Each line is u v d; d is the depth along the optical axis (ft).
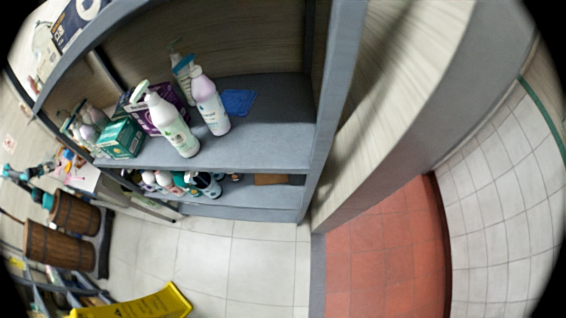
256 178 2.715
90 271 2.559
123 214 4.292
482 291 1.228
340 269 3.431
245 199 2.565
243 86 1.894
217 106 1.243
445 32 0.255
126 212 4.332
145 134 1.642
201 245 3.872
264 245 3.851
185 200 2.594
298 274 3.459
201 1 1.157
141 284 3.177
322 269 3.475
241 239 3.943
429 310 2.356
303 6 1.266
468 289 1.704
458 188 3.010
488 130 1.922
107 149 1.287
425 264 3.100
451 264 2.670
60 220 1.948
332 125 0.845
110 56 1.435
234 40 1.642
